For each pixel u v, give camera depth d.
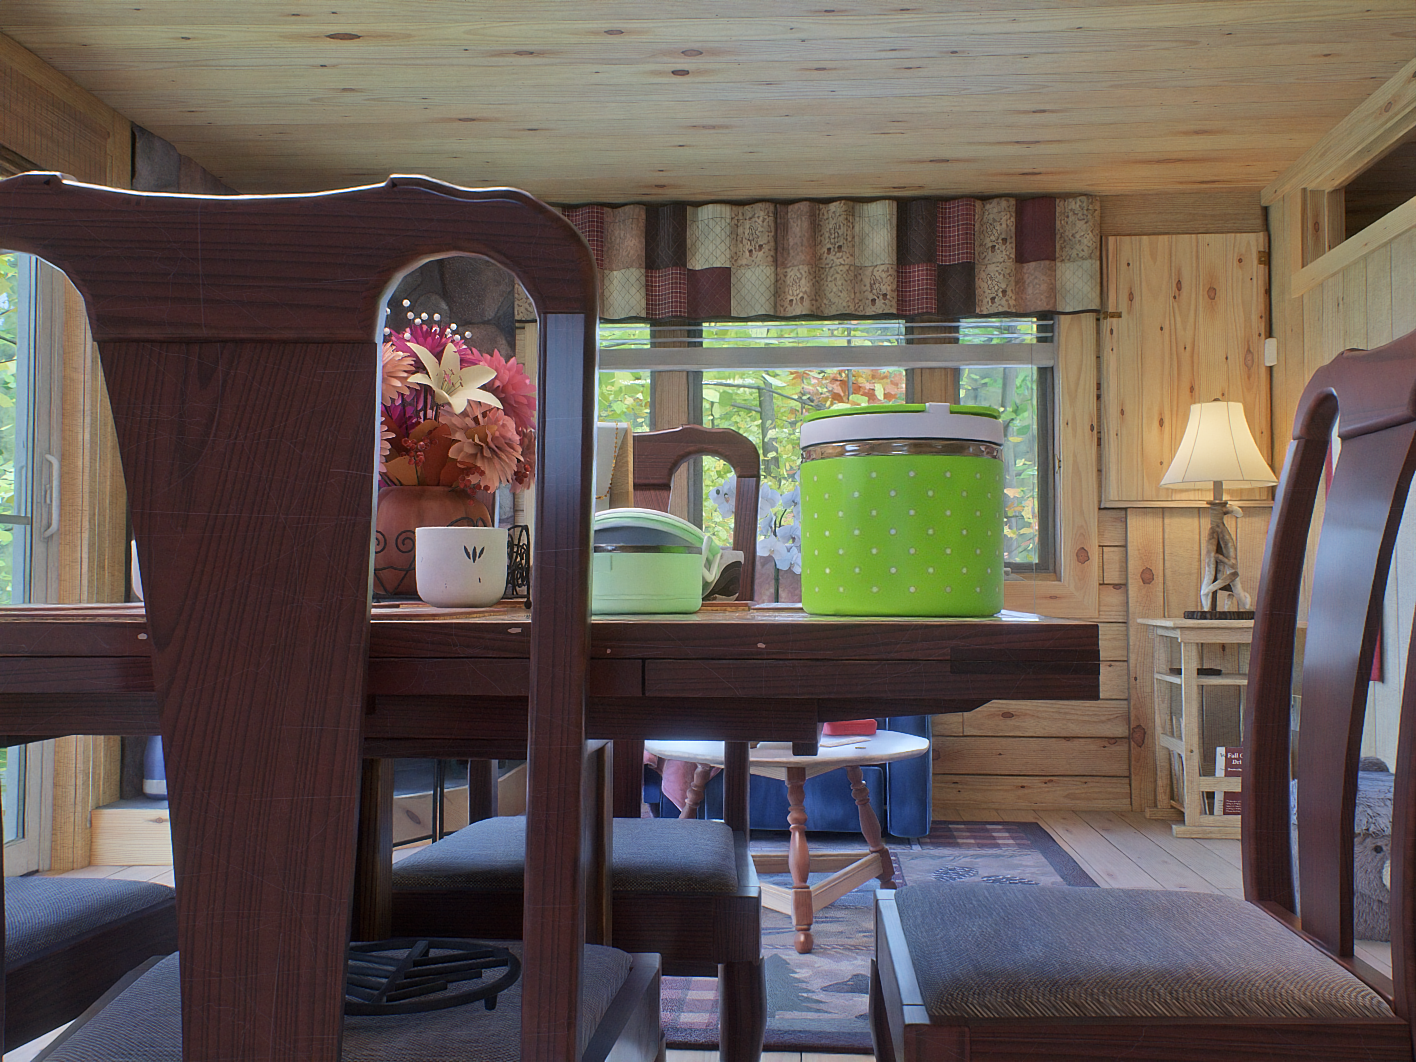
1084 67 3.646
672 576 1.113
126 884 1.450
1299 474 1.442
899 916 1.384
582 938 0.847
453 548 1.201
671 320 5.008
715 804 4.060
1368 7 3.292
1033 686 0.880
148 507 0.822
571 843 0.822
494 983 1.007
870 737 3.253
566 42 3.474
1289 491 1.443
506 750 1.149
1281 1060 1.052
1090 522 4.788
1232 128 4.136
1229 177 4.625
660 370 4.971
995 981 1.092
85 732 1.189
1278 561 1.436
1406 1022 1.061
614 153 4.351
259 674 0.835
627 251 4.845
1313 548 4.367
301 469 0.818
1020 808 4.757
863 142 4.245
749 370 5.020
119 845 3.826
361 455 0.816
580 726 0.821
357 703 0.837
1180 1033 1.049
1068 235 4.767
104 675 0.947
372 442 0.815
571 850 0.822
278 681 0.836
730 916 1.473
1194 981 1.094
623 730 1.139
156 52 3.559
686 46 3.498
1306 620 4.430
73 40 3.489
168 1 3.252
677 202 4.900
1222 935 1.230
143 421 0.812
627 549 1.096
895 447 1.023
